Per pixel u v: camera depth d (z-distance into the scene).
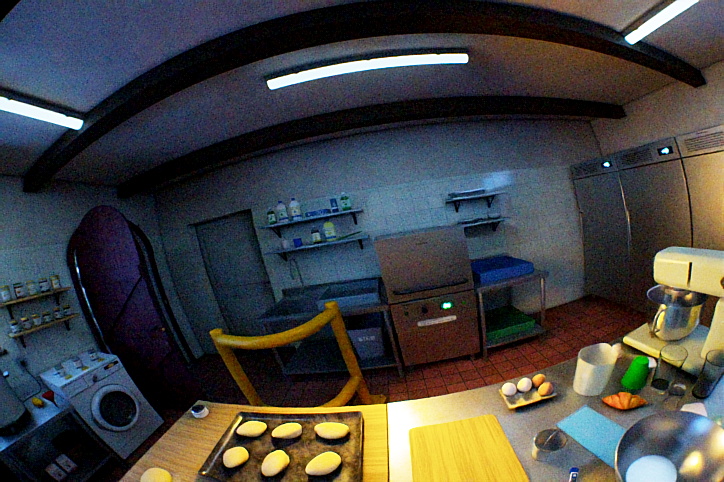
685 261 0.385
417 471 0.349
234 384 1.950
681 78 0.657
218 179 2.472
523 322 2.084
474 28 0.724
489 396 0.598
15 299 0.598
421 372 1.926
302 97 1.456
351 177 2.448
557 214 2.433
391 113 1.782
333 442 0.494
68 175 1.155
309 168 2.446
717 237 0.736
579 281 2.503
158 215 2.527
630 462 0.158
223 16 0.535
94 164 1.248
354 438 0.508
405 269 1.815
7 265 0.585
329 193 2.468
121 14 0.268
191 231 2.610
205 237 2.734
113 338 1.313
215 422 0.564
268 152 2.424
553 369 0.625
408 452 0.432
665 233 1.243
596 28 0.591
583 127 2.309
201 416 0.579
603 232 2.038
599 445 0.255
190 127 1.405
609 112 1.697
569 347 1.663
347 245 2.513
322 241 2.514
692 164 0.833
